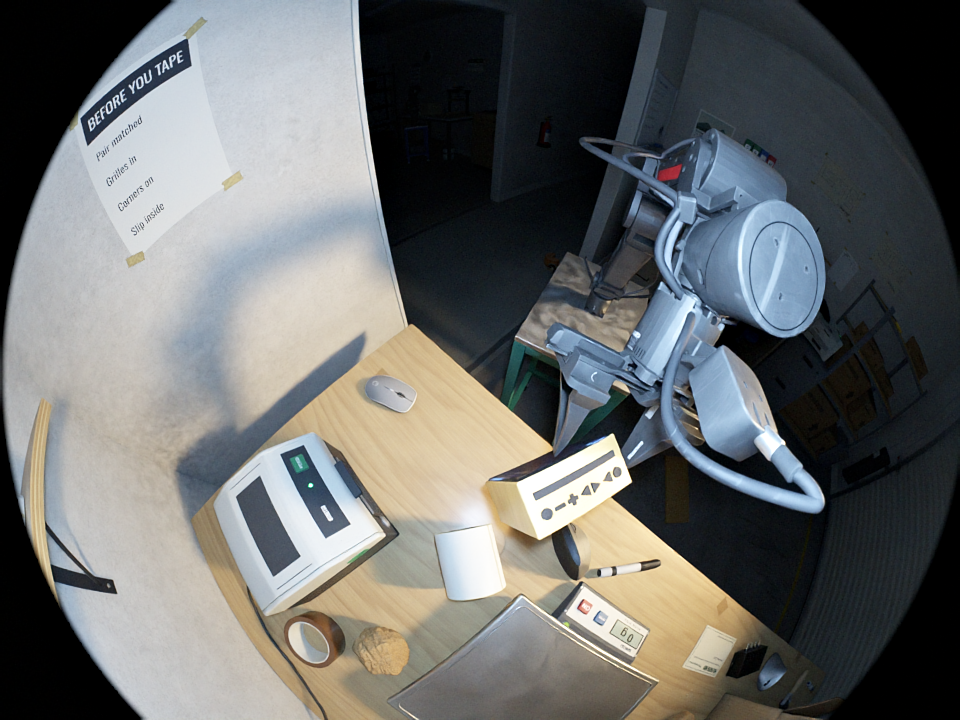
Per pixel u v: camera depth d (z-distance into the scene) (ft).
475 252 7.227
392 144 13.939
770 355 4.328
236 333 1.338
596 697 0.691
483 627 1.048
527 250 7.426
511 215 8.493
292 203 1.158
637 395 0.603
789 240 0.197
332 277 1.746
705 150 0.331
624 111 3.206
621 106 9.154
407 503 1.412
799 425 4.476
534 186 9.747
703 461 0.297
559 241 7.829
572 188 10.450
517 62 4.667
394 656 0.828
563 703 0.689
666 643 0.937
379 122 12.068
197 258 0.858
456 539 1.092
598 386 0.534
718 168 0.319
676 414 0.616
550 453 0.897
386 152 12.822
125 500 0.531
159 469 1.026
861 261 1.767
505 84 5.254
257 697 0.396
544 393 5.145
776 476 4.199
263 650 0.750
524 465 0.863
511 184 8.804
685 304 0.455
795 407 4.455
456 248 7.291
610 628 0.978
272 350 1.668
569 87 6.489
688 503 4.024
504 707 0.689
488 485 0.869
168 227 0.607
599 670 0.791
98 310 0.376
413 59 8.531
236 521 0.785
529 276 6.818
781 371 4.176
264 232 1.131
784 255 0.209
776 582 2.771
